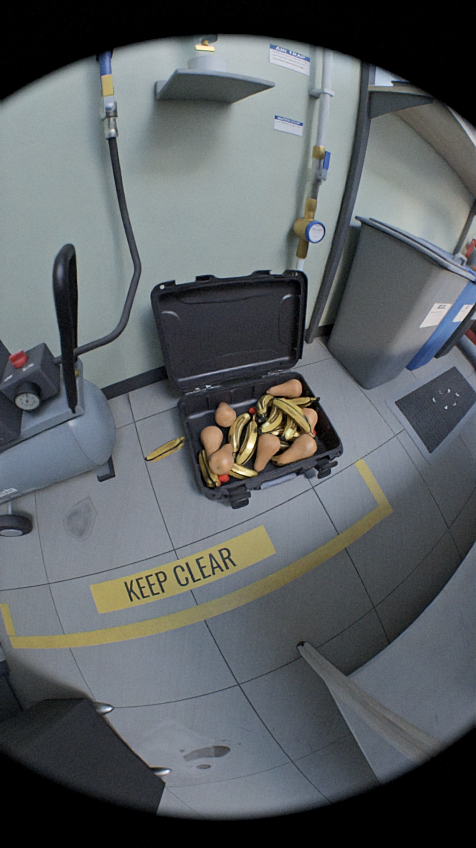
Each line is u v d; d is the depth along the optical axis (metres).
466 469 0.653
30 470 0.408
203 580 0.529
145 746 0.202
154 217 0.389
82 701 0.254
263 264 0.612
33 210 0.238
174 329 0.618
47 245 0.325
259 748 0.212
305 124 0.213
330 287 0.737
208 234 0.477
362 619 0.438
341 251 0.598
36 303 0.422
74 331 0.388
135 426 0.774
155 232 0.424
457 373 0.960
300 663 0.389
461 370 0.997
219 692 0.349
